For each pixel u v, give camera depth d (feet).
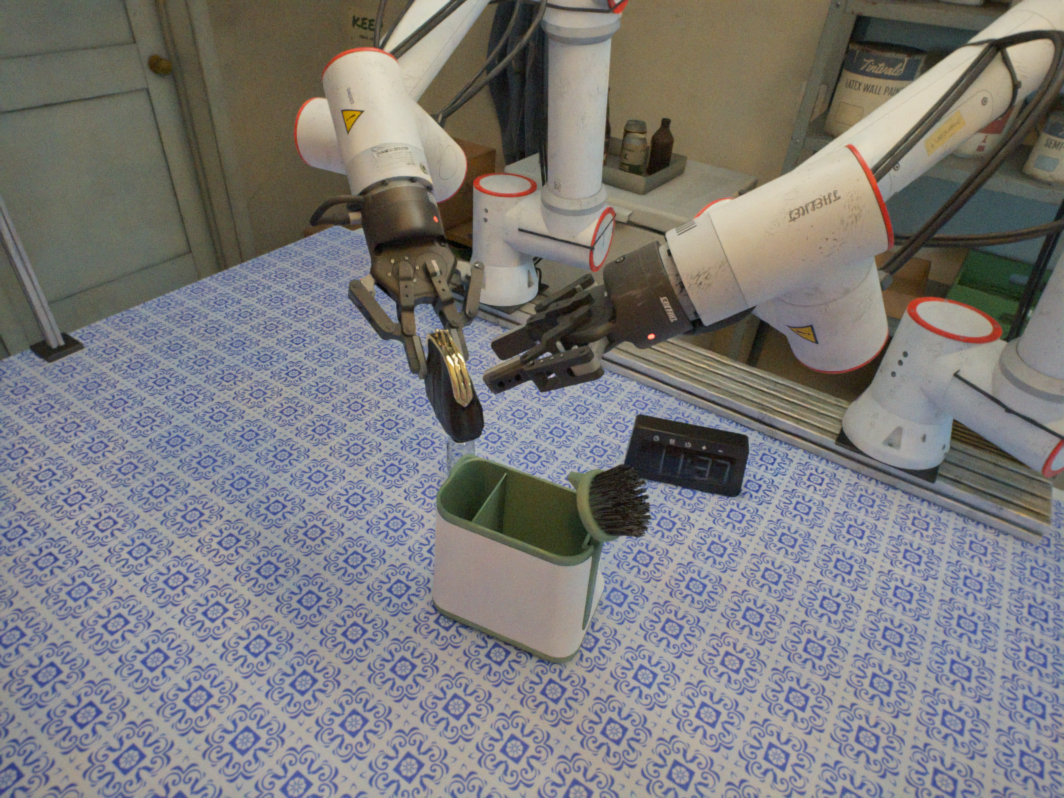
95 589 2.571
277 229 9.349
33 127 6.924
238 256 9.022
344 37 9.034
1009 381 2.607
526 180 4.040
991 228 5.981
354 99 2.045
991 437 2.787
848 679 2.459
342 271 4.760
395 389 3.694
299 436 3.339
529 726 2.250
